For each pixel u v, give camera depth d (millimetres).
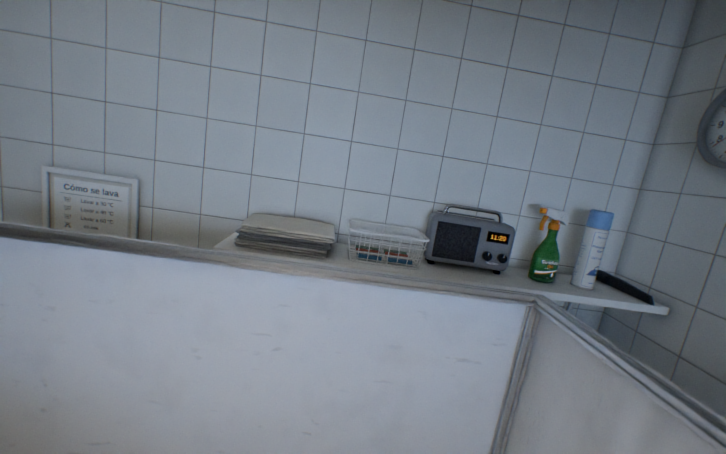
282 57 1067
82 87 1051
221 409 726
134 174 1108
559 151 1172
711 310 939
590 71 1127
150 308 679
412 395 744
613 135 1172
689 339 984
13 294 657
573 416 583
